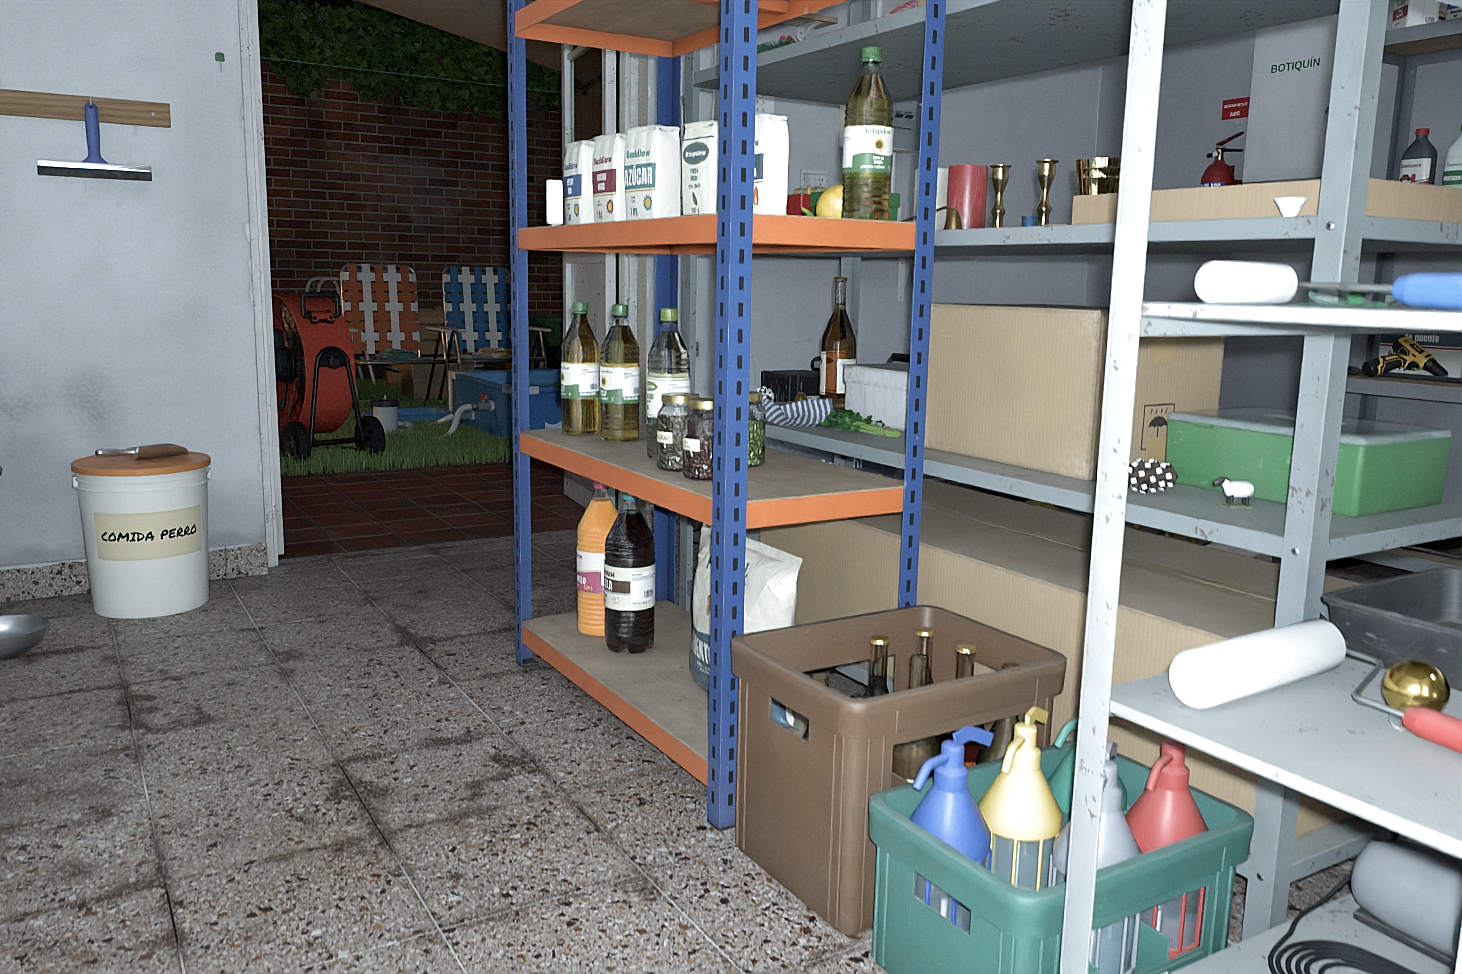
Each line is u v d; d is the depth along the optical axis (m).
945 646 1.847
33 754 2.017
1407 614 1.343
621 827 1.794
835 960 1.454
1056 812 1.437
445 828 1.779
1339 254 1.290
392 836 1.750
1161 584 1.733
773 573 1.913
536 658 2.578
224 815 1.806
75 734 2.107
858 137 1.820
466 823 1.797
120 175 2.872
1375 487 1.516
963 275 4.420
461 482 4.737
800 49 2.155
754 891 1.614
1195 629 1.514
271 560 3.318
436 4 6.399
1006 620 1.816
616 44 2.432
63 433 2.940
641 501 3.877
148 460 2.867
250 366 3.146
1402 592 1.335
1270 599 1.662
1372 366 3.457
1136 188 1.026
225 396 3.125
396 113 8.594
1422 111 3.574
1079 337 1.738
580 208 2.277
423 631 2.755
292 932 1.491
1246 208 1.500
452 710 2.261
